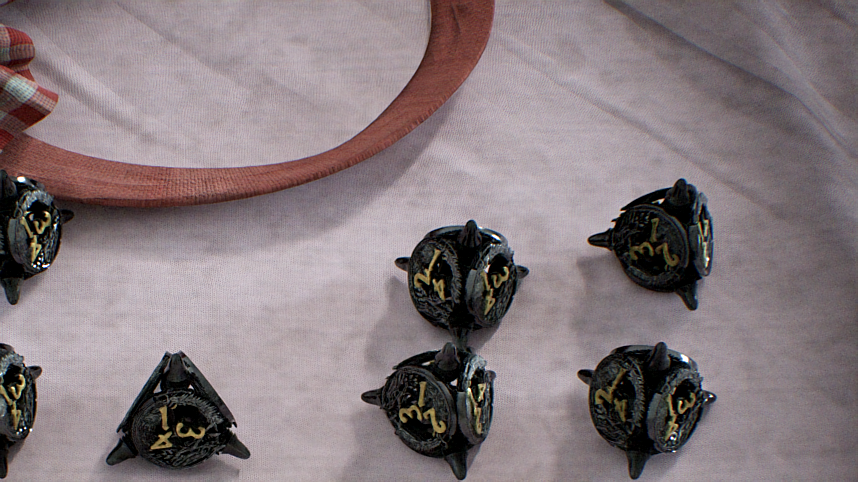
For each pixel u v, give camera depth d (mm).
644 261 498
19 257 483
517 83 536
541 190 513
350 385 479
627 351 464
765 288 496
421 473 465
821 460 468
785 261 500
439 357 455
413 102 522
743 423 474
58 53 539
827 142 521
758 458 469
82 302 491
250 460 466
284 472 465
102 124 525
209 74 536
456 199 512
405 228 507
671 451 466
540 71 539
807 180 512
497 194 513
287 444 469
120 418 472
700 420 475
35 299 491
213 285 495
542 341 488
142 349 484
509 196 512
